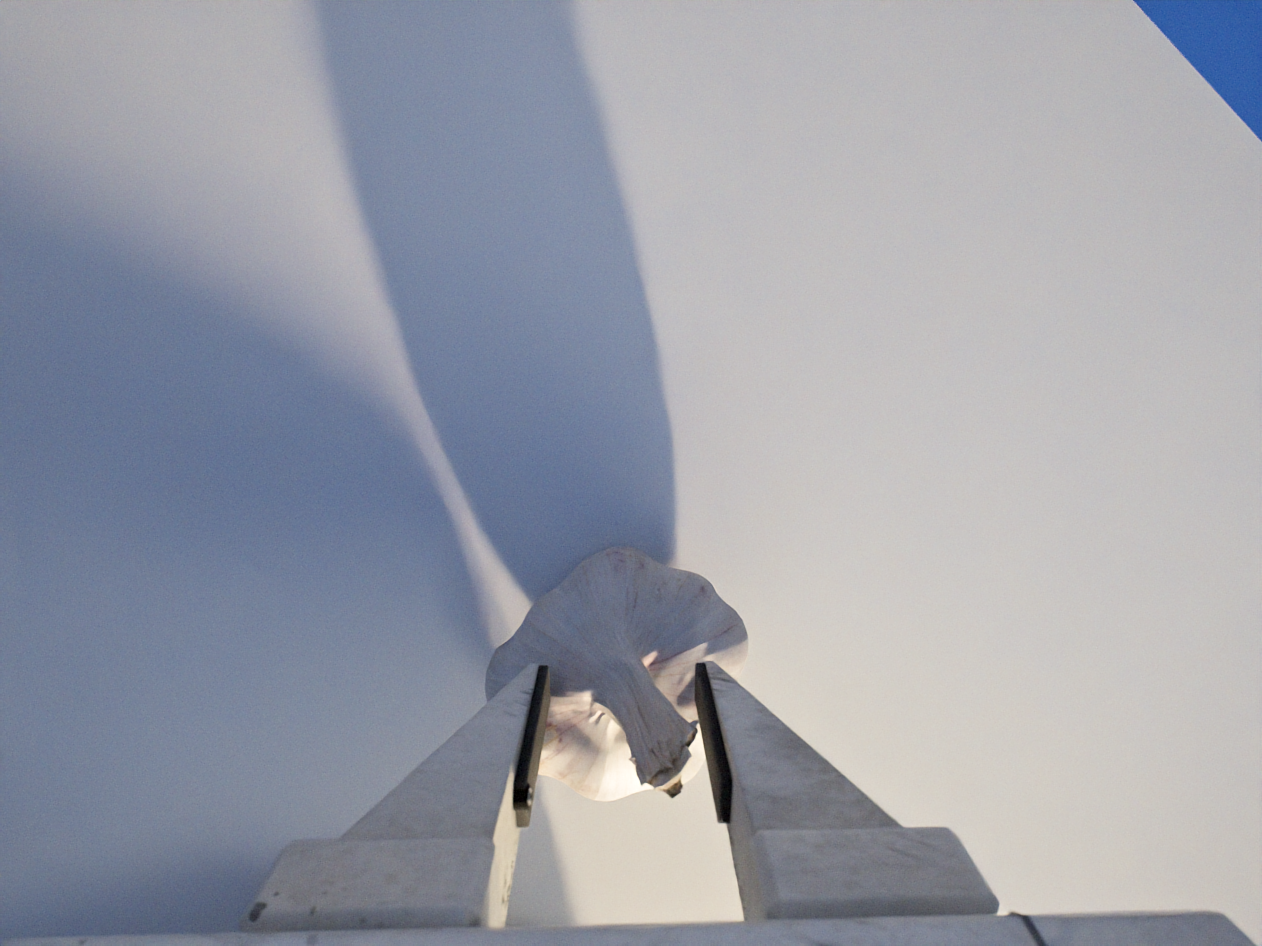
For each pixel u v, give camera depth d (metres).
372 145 0.164
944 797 0.176
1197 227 0.174
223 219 0.163
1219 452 0.176
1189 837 0.179
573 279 0.167
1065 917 0.059
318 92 0.163
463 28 0.164
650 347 0.168
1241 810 0.180
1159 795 0.179
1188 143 0.173
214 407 0.164
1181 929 0.058
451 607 0.168
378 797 0.169
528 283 0.166
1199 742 0.179
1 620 0.164
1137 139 0.172
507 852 0.089
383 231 0.164
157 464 0.164
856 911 0.068
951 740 0.175
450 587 0.168
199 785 0.167
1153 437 0.175
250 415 0.165
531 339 0.167
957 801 0.176
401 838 0.076
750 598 0.172
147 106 0.161
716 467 0.170
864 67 0.168
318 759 0.168
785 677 0.173
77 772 0.166
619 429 0.169
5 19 0.159
